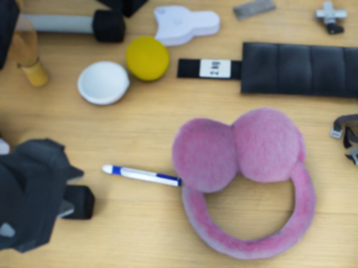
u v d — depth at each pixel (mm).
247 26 895
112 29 830
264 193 778
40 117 803
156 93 832
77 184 764
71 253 725
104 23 827
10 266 712
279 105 837
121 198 760
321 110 839
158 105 824
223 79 850
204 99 833
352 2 931
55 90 823
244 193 776
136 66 789
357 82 835
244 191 777
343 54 864
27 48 760
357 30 907
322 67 838
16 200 430
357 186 792
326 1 928
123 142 795
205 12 878
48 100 815
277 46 863
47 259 719
